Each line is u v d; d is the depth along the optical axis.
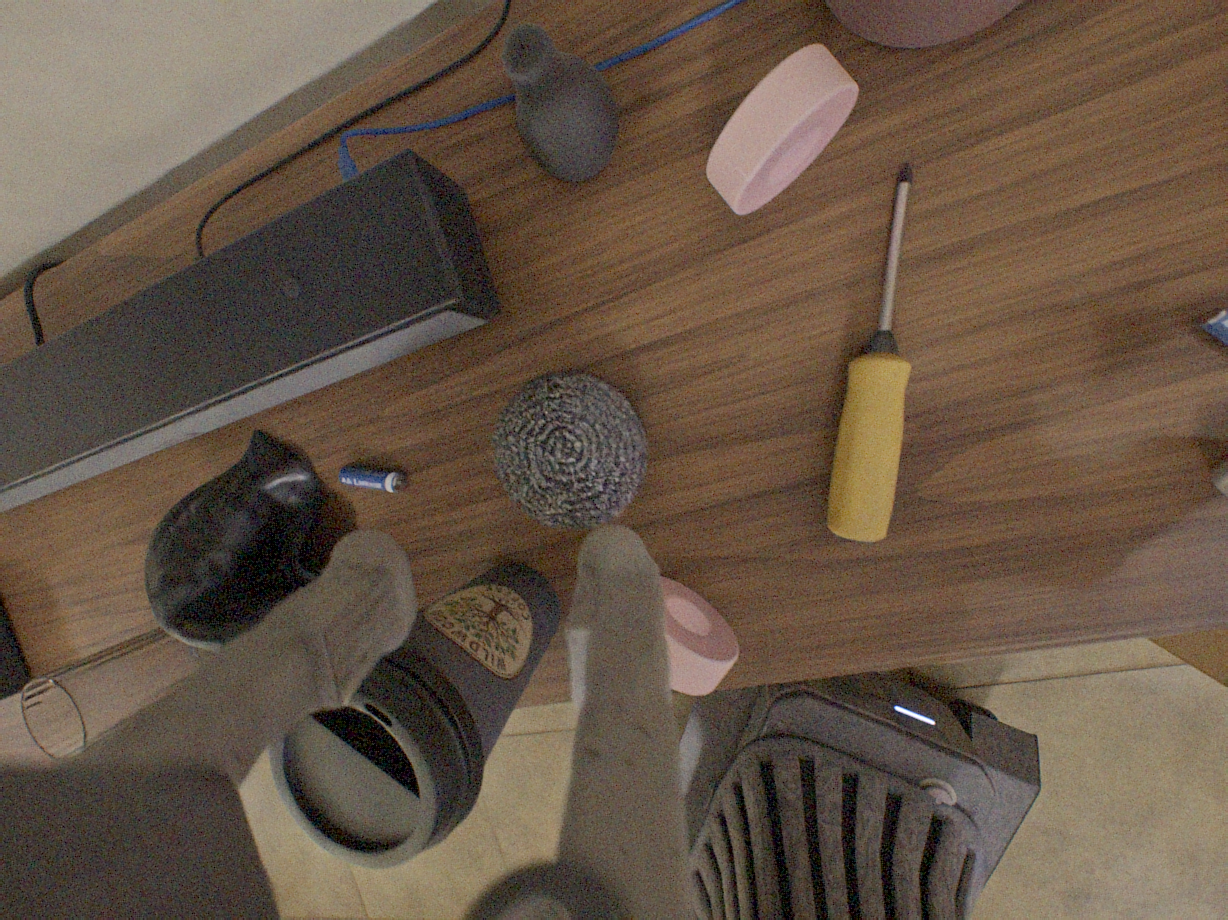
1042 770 0.746
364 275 0.264
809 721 0.622
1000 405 0.249
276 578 0.369
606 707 0.079
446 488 0.339
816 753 0.615
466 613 0.248
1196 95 0.214
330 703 0.107
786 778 0.606
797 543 0.284
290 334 0.281
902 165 0.245
